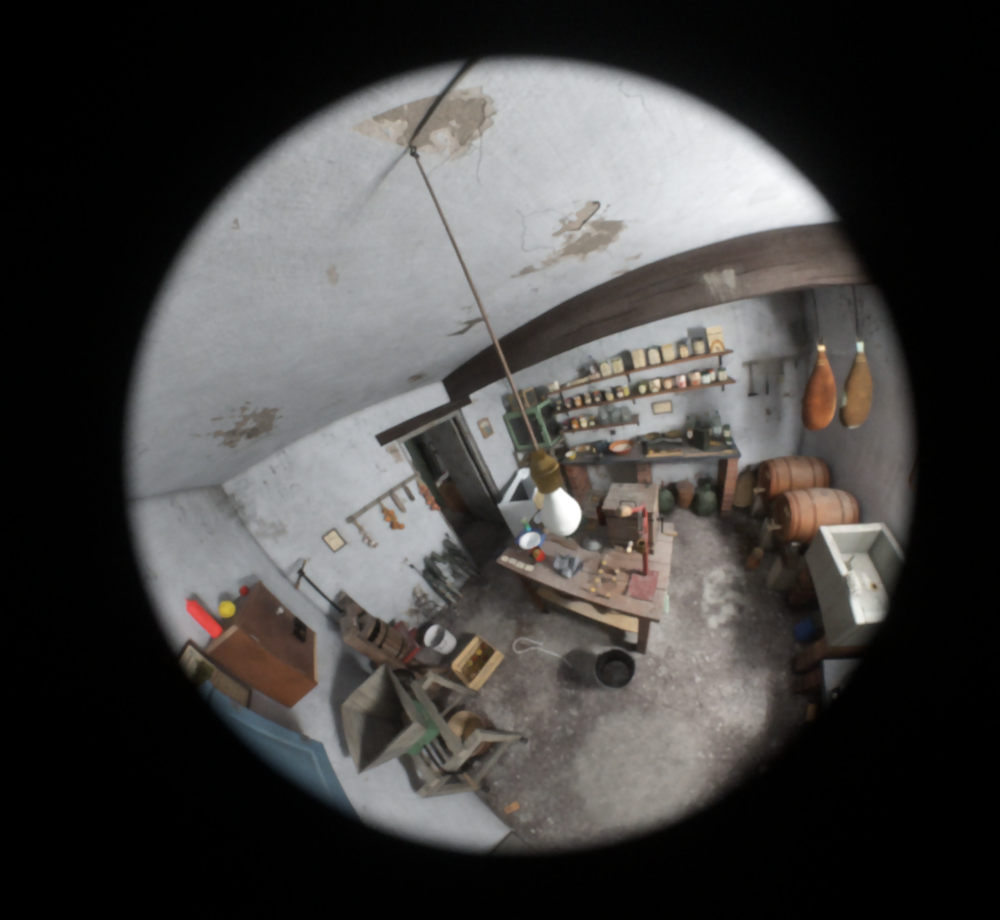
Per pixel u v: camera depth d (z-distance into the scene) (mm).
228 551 514
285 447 1088
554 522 263
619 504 987
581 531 1367
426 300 567
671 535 936
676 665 811
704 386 1354
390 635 1135
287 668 324
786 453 1182
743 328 1064
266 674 248
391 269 346
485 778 464
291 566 1015
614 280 863
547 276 701
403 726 509
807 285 286
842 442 520
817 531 485
